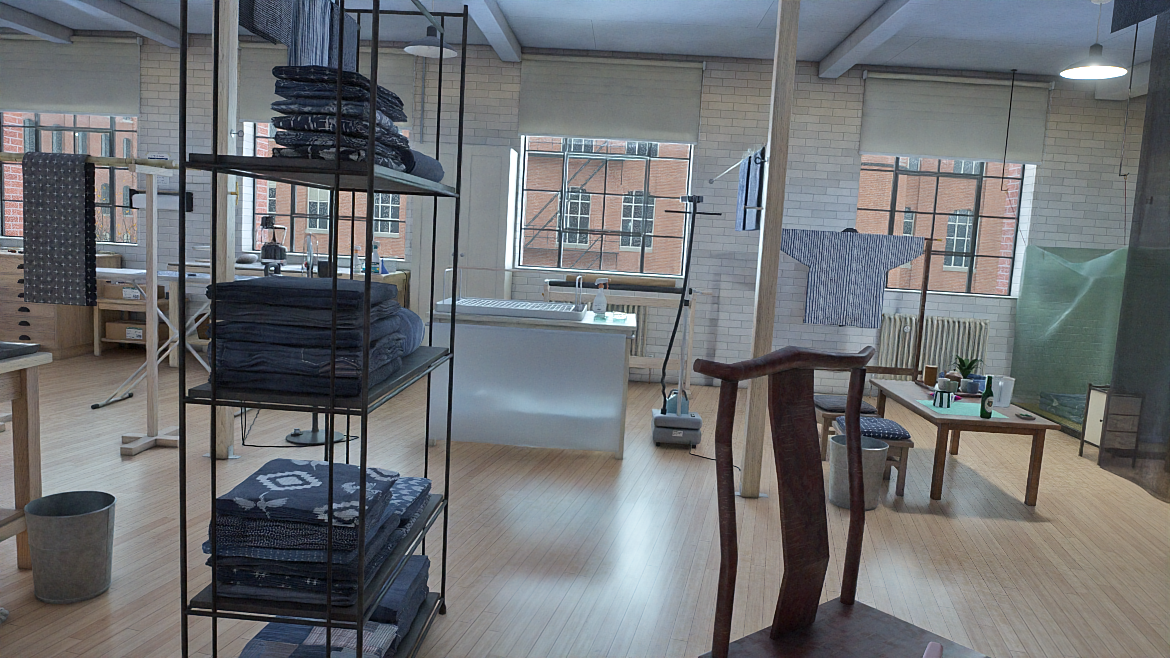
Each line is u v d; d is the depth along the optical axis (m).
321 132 1.716
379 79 6.987
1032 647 2.621
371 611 1.813
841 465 3.950
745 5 5.328
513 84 6.951
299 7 1.965
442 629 2.534
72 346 6.723
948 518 3.892
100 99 7.124
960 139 6.803
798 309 7.052
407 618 2.372
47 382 5.711
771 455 4.897
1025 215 6.954
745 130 6.900
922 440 5.517
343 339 1.723
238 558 1.786
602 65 6.886
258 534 1.763
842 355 1.695
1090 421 5.213
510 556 3.142
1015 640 2.665
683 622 2.676
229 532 1.765
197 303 7.312
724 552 1.478
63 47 7.091
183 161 1.643
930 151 6.827
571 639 2.520
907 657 1.552
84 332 6.837
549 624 2.610
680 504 3.886
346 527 1.788
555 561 3.120
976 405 4.473
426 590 2.557
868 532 3.638
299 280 1.900
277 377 1.741
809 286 6.613
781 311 7.062
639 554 3.238
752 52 6.622
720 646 1.496
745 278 7.044
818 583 1.649
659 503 3.883
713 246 7.026
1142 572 3.317
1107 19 5.081
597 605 2.765
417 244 6.727
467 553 3.146
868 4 5.132
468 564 3.043
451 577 2.920
